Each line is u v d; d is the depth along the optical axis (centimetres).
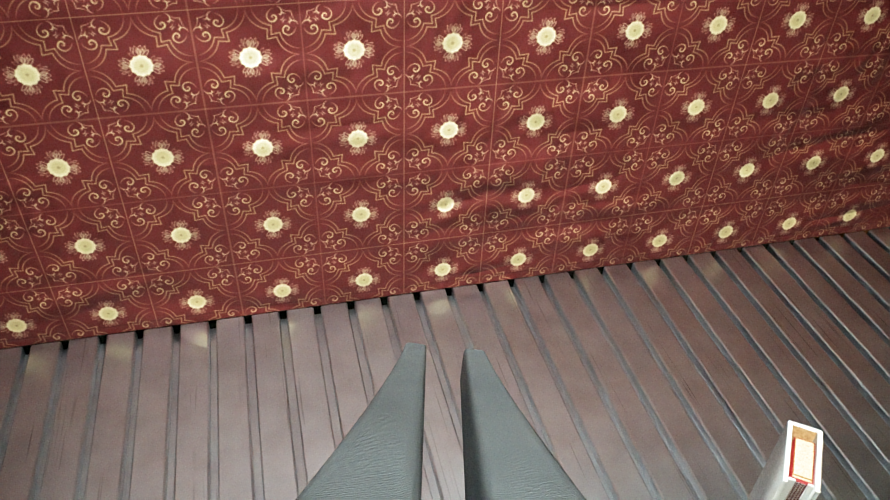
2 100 62.2
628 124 79.1
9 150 65.1
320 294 84.0
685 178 85.9
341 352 79.4
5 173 66.3
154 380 75.6
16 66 60.8
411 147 74.6
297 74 67.0
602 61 73.5
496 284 88.6
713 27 74.0
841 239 97.5
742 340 82.4
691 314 85.5
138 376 77.5
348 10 64.4
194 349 79.1
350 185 75.8
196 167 70.4
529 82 73.1
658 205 87.5
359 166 74.6
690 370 78.7
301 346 79.9
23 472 66.7
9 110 62.9
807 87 81.6
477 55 70.0
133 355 78.4
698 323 84.4
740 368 79.3
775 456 59.4
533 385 76.6
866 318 86.3
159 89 64.9
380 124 72.2
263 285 81.3
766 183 89.4
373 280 84.5
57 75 62.0
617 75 75.0
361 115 71.1
